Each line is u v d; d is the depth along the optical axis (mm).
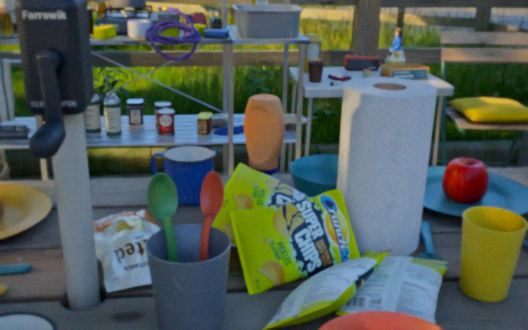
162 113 2575
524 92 4132
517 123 2627
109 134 2564
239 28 2458
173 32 2401
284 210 760
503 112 2592
